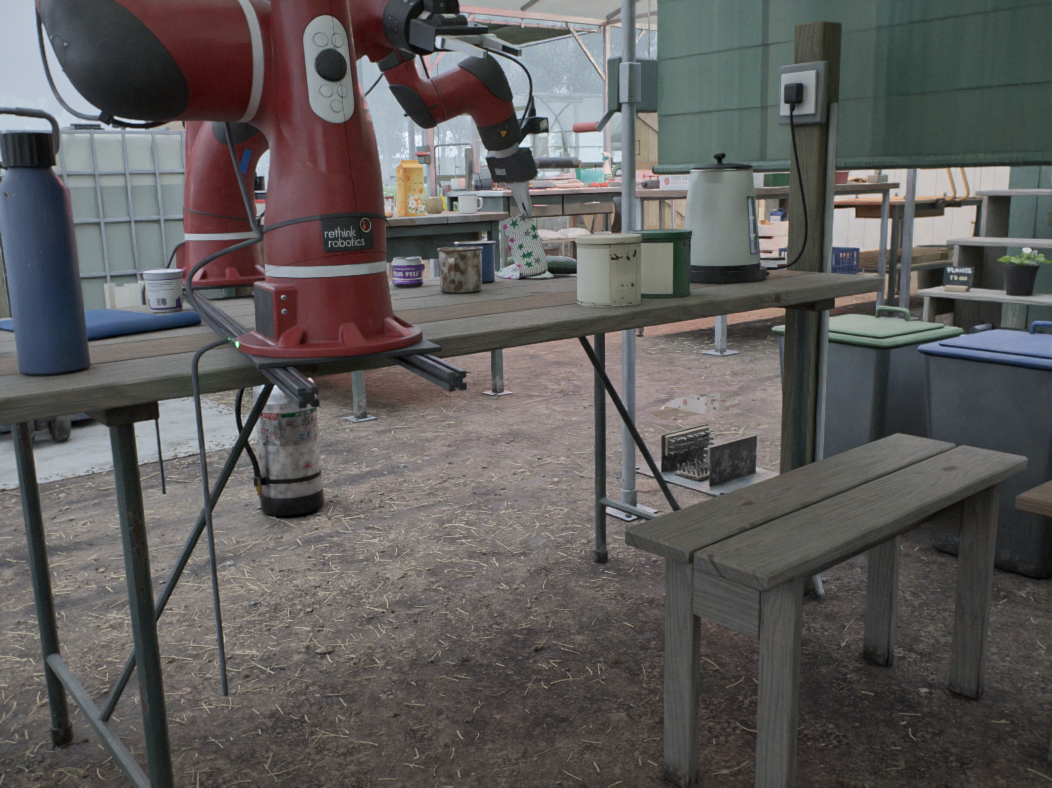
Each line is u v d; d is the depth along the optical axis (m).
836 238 10.362
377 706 1.845
